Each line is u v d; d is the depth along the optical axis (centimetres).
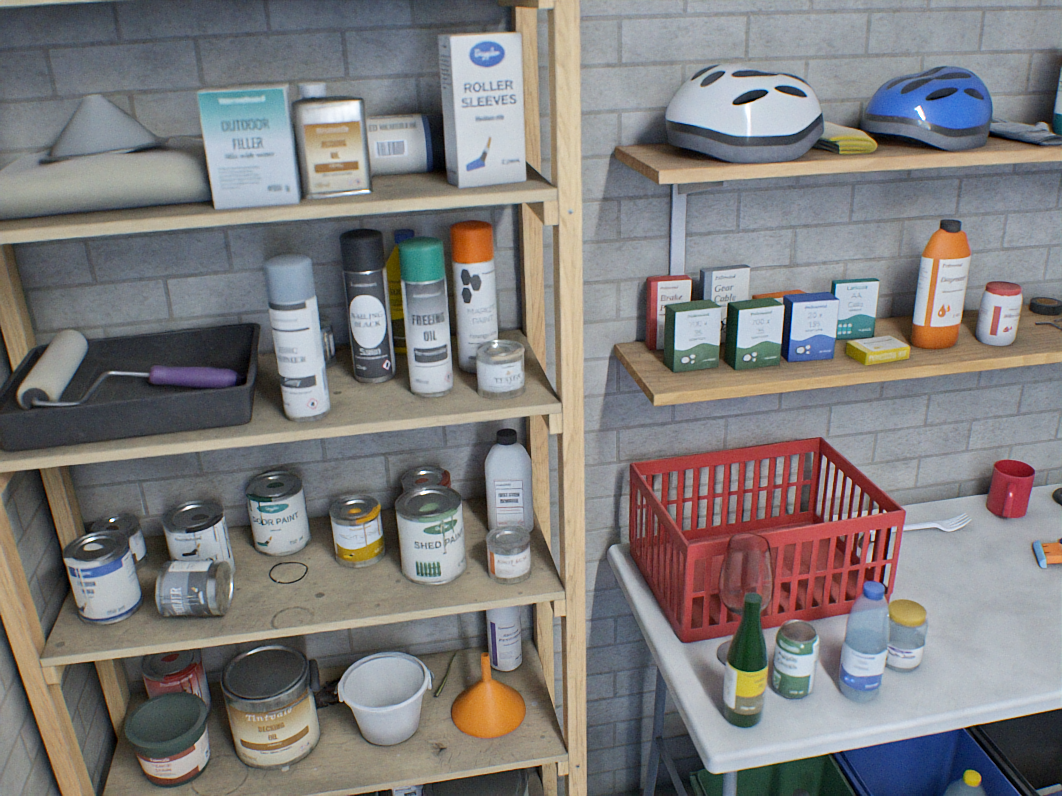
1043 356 163.2
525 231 159.1
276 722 163.6
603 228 166.5
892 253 179.0
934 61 165.2
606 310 172.9
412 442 176.4
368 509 162.7
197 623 149.2
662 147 156.2
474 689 176.8
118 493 169.6
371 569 161.9
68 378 138.9
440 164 140.8
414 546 154.4
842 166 142.1
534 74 149.0
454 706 179.0
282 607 152.5
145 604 154.2
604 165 162.0
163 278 155.9
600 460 185.4
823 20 158.7
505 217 162.5
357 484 177.8
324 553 166.9
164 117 146.0
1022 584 170.9
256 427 136.0
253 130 119.6
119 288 155.2
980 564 177.3
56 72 140.5
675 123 142.8
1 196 118.9
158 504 172.0
